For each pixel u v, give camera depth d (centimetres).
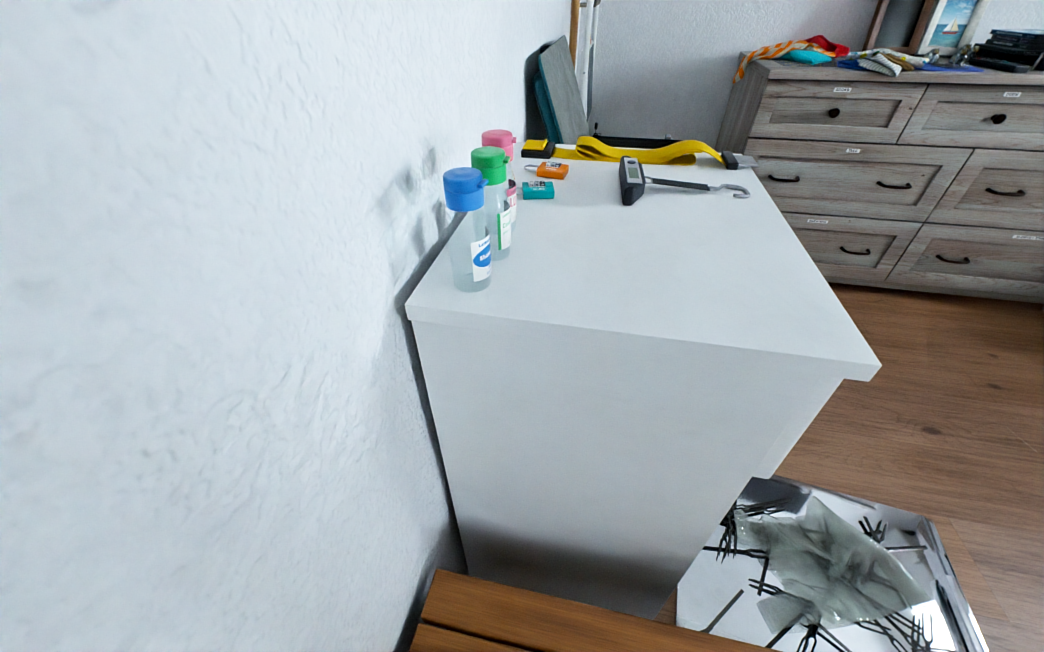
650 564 61.6
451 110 46.8
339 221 29.0
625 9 169.3
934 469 115.8
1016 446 121.2
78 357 14.9
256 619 25.7
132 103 15.6
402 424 44.2
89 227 14.7
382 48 31.6
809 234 166.5
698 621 88.8
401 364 42.1
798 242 45.3
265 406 24.2
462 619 51.7
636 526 55.2
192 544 20.5
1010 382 140.3
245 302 21.9
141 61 15.7
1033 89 124.9
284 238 24.1
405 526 48.8
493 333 38.0
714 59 173.5
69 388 14.8
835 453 120.0
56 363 14.3
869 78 129.5
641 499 50.7
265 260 22.9
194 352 19.4
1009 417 129.2
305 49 23.8
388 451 41.6
